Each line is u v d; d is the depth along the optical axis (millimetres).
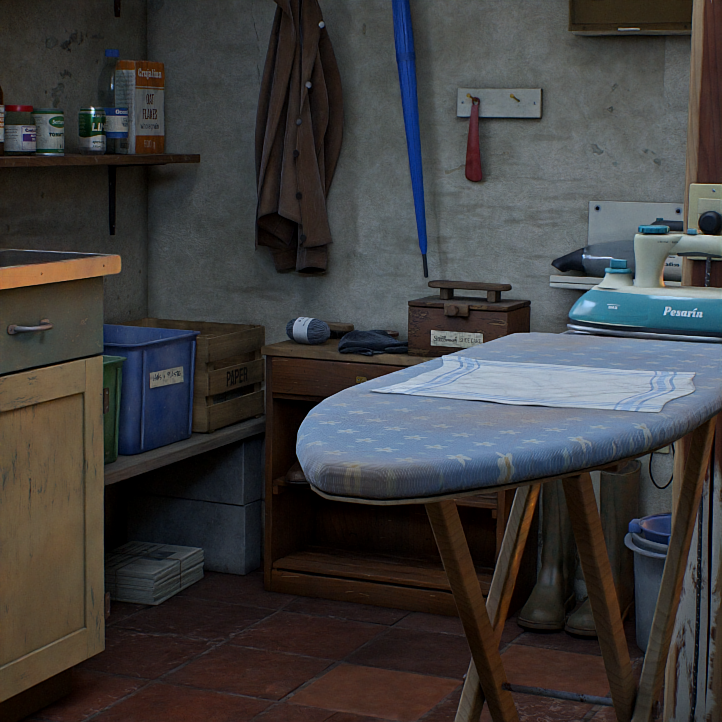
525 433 1583
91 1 4290
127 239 4524
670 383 1902
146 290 4631
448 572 1915
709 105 2631
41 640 3264
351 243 4379
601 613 1873
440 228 4276
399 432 1578
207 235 4545
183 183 4555
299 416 4360
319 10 4231
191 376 4111
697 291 2335
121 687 3543
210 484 4429
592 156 4098
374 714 3401
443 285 4064
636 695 2015
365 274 4374
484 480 1470
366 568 4243
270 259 4478
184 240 4575
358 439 1540
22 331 3094
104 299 4441
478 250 4243
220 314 4558
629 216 4073
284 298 4475
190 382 4114
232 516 4416
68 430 3299
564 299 4168
